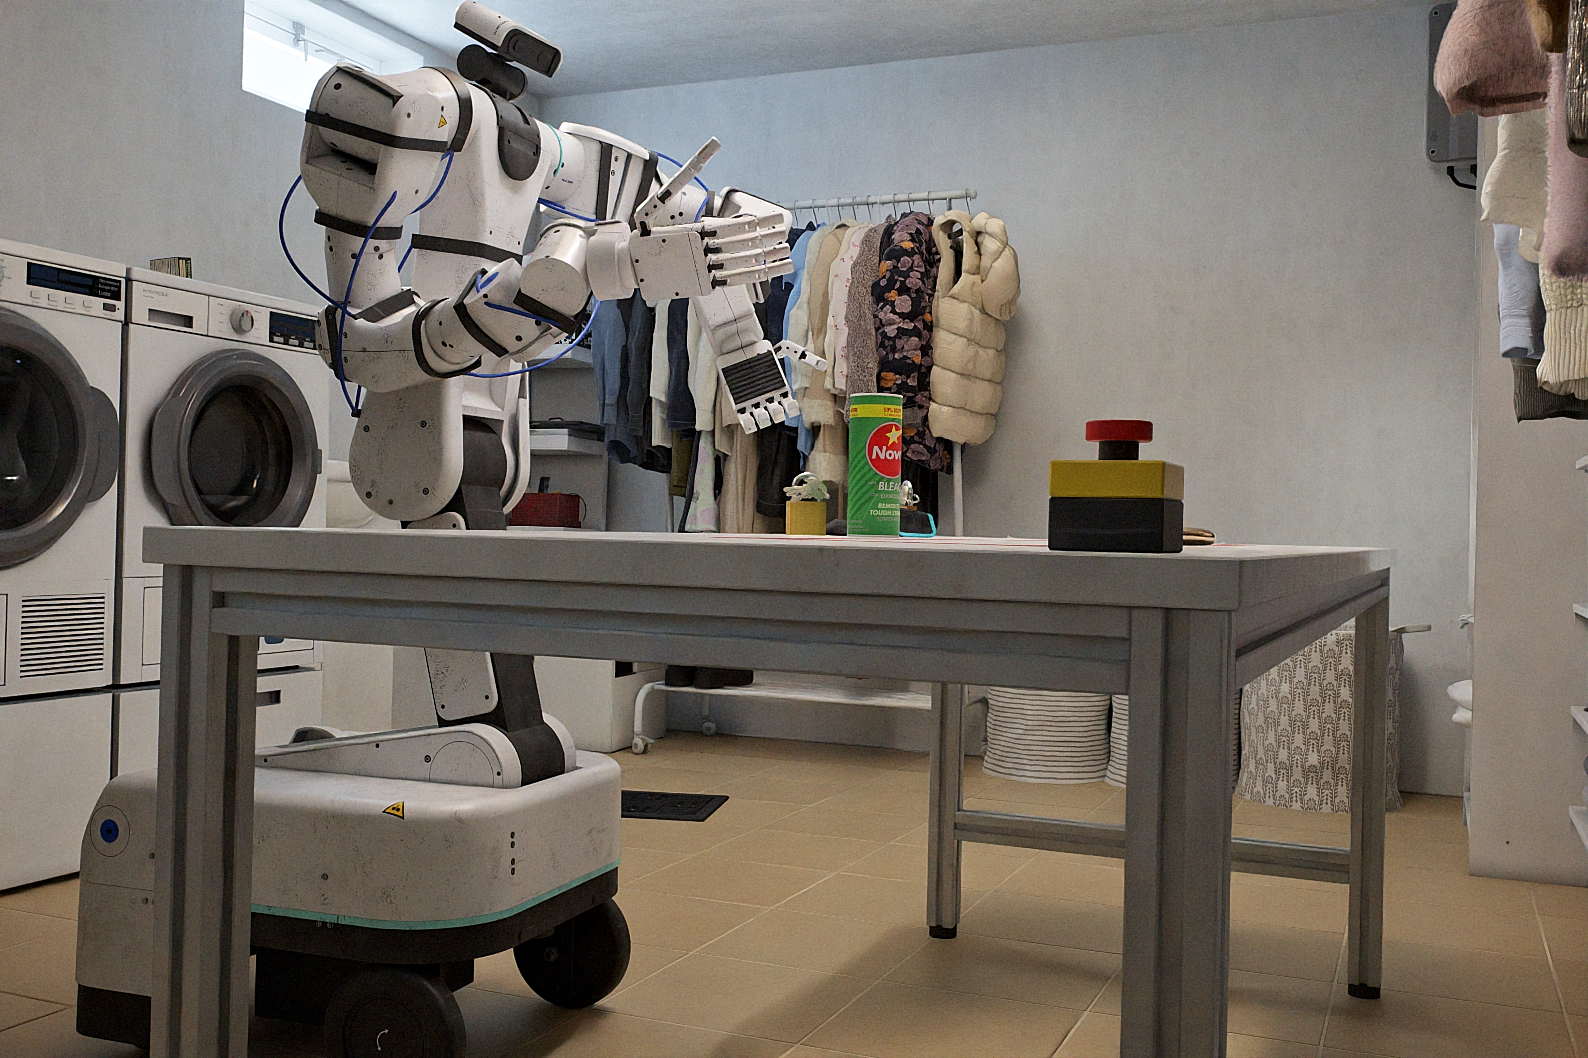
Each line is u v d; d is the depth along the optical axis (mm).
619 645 930
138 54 3802
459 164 1955
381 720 4205
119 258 3759
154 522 3074
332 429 4498
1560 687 3185
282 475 3422
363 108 1784
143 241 3828
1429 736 4279
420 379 1839
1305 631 1173
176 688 1083
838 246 4460
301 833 1815
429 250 2000
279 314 3387
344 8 4510
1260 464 4473
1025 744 4348
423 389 1939
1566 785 3178
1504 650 3228
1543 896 3073
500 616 980
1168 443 4580
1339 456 4386
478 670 1967
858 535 1863
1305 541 4419
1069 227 4710
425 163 1836
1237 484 4498
